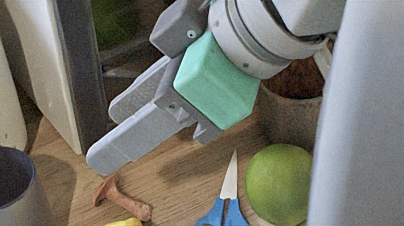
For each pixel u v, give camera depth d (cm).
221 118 56.0
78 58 78.9
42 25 79.1
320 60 56.4
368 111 16.4
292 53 54.5
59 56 79.4
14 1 83.9
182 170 87.8
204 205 84.2
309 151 88.8
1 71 82.1
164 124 60.1
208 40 55.9
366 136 16.4
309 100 82.4
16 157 78.1
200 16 57.6
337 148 16.7
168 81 56.7
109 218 83.6
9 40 91.7
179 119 57.2
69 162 89.4
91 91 82.0
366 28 16.9
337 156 16.7
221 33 55.6
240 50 55.3
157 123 60.2
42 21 78.6
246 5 53.8
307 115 83.6
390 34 16.8
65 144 91.4
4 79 82.8
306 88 91.3
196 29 57.0
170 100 56.1
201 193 85.3
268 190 77.4
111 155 63.9
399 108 16.3
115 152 63.6
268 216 78.8
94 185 86.9
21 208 73.6
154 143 61.5
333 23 55.0
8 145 86.3
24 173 79.5
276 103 83.6
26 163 77.6
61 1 74.4
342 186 16.6
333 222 16.9
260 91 84.9
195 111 56.2
